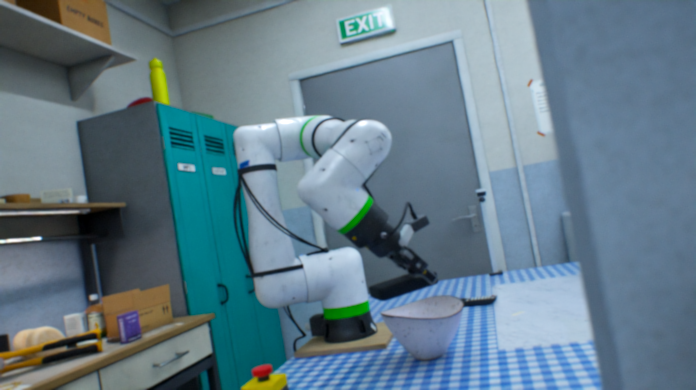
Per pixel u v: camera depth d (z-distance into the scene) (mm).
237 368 2430
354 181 1010
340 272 1344
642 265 370
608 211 376
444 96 2783
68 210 1889
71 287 2111
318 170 1005
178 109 2349
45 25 1881
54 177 2131
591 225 380
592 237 384
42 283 1978
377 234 1020
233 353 2422
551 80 433
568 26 384
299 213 2996
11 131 1969
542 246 2641
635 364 370
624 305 372
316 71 2963
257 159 1343
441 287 2066
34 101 2102
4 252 1847
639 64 371
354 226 1013
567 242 2564
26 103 2061
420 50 2830
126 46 2766
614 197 375
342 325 1339
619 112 375
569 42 384
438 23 2793
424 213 2806
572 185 428
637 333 370
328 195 993
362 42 2905
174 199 2188
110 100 2560
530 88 2664
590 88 380
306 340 2977
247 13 3070
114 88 2607
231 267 2556
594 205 379
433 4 2801
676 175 364
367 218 1014
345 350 1274
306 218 2984
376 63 2885
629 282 372
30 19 1818
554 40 388
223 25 3139
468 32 2750
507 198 2689
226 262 2518
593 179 379
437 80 2794
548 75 443
